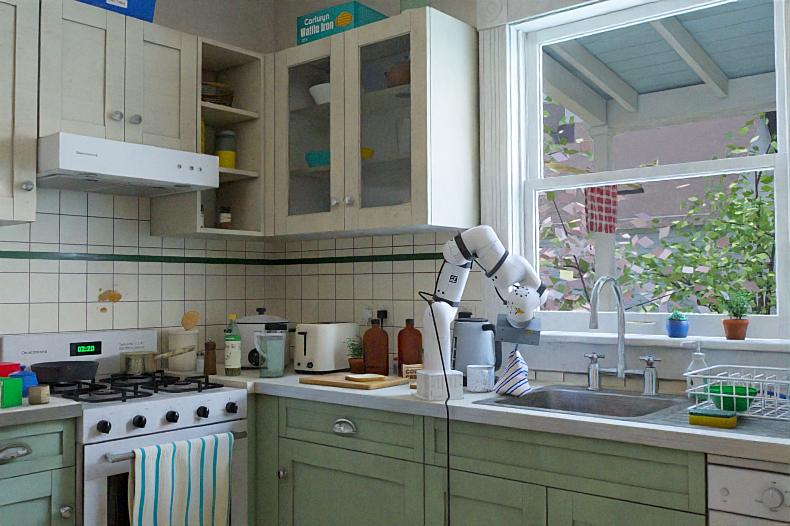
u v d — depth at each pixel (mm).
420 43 2597
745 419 1864
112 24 2612
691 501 1709
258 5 3527
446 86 2658
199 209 2867
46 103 2430
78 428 2198
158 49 2758
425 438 2207
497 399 2194
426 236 2959
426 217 2563
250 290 3442
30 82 2392
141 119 2654
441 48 2641
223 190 3258
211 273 3282
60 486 2160
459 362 2522
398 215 2644
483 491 2073
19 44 2368
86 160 2381
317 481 2505
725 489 1652
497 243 2232
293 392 2533
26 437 2098
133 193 2875
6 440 2057
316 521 2504
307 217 2945
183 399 2440
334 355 2878
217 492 2447
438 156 2611
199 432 2476
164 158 2596
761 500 1607
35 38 2407
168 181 2608
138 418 2292
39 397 2138
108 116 2593
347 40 2825
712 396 1864
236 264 3385
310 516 2523
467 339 2520
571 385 2484
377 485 2334
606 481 1845
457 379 2218
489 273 2221
